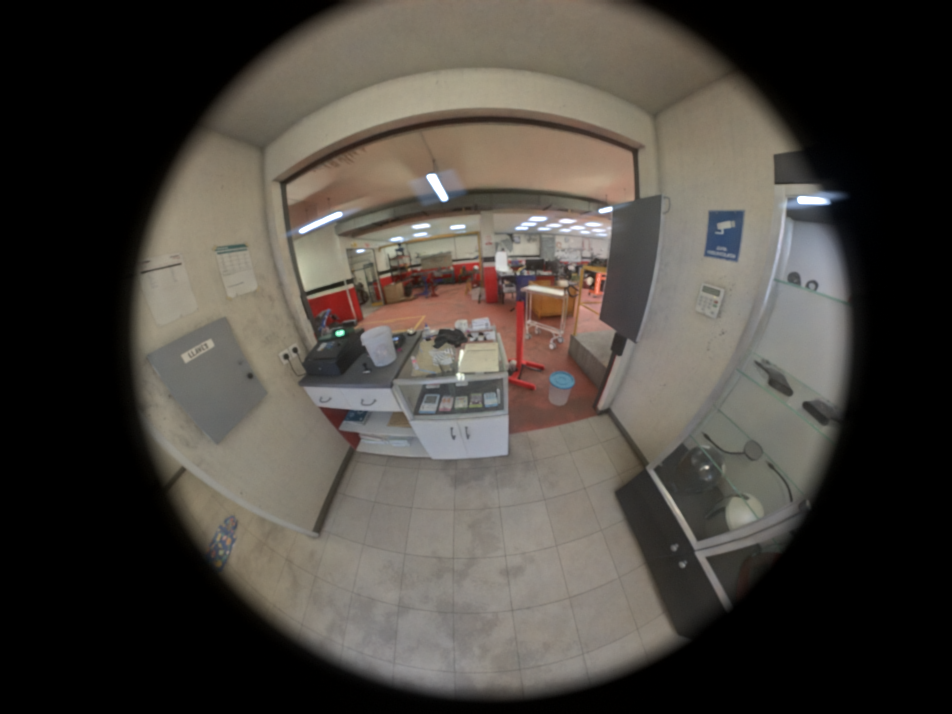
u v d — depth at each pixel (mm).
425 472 1128
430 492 980
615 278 1108
